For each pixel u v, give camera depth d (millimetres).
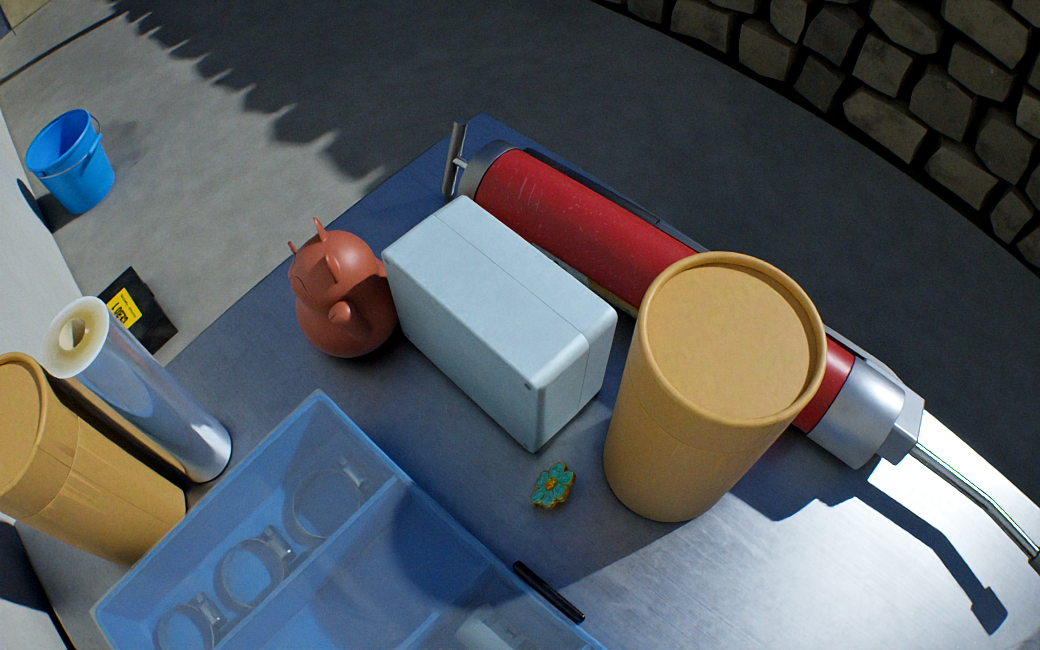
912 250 1566
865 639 305
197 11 2348
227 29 2224
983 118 1439
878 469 360
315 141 1814
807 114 1851
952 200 1723
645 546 345
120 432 311
